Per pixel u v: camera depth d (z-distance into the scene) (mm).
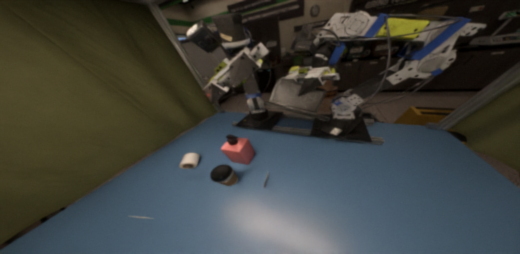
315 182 380
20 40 313
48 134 377
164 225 331
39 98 353
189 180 445
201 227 316
